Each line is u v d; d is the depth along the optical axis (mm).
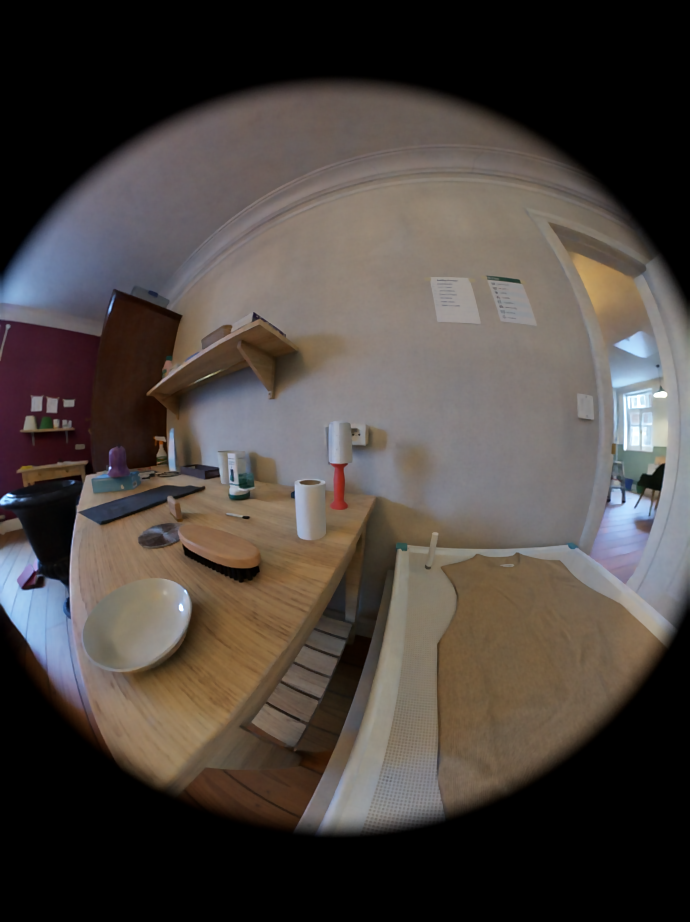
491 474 432
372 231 446
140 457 915
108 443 680
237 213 546
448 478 482
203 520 323
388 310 488
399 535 549
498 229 251
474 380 426
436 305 429
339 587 651
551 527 350
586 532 273
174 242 576
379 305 496
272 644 103
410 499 528
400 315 477
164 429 1095
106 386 615
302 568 217
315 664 364
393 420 527
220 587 160
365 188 381
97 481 336
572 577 183
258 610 139
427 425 492
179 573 162
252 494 534
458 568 362
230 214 536
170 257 698
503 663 107
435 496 500
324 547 272
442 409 472
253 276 683
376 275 480
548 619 134
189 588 144
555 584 195
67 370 721
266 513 397
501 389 397
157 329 860
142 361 826
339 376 573
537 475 372
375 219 426
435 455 492
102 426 630
